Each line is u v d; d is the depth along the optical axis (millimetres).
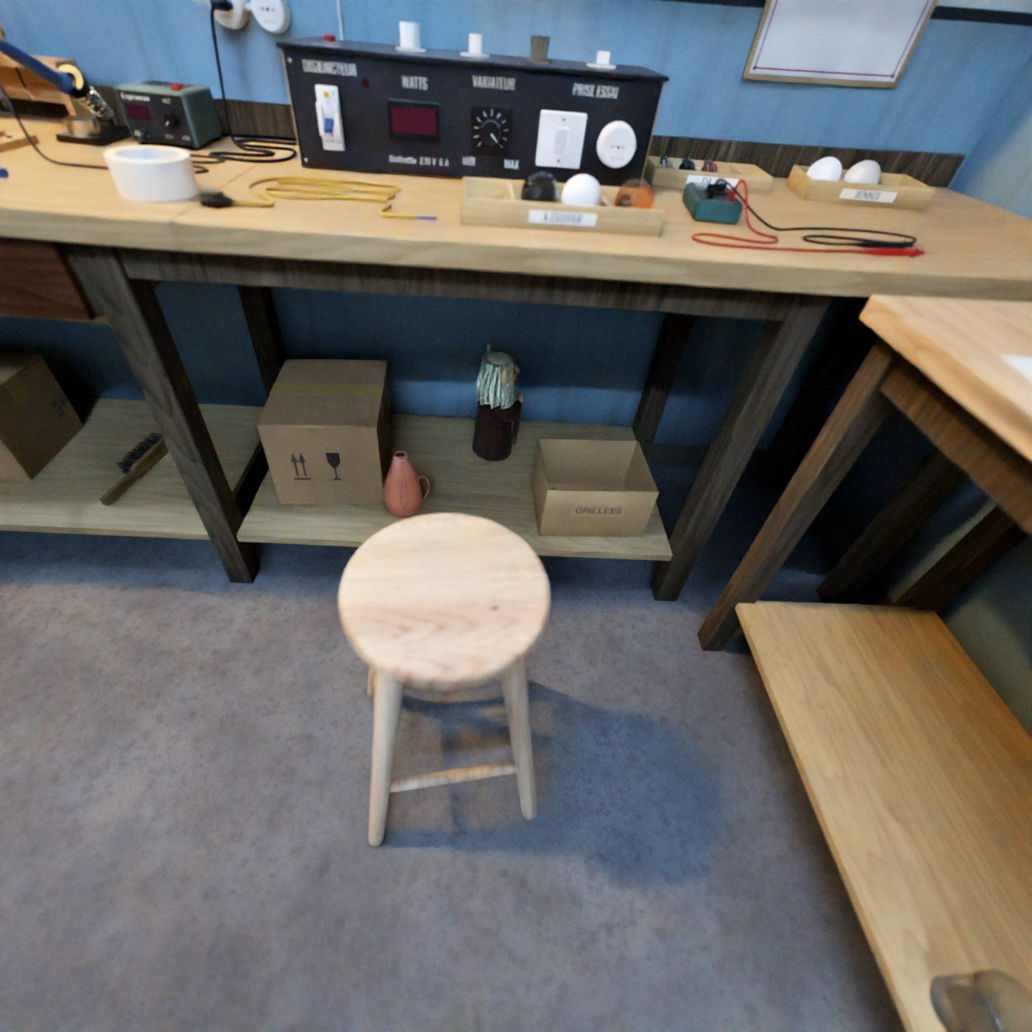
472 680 597
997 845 822
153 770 1001
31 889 864
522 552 731
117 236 720
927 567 1212
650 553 1261
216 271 794
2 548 1360
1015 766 914
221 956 817
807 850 975
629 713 1147
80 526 1206
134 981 793
